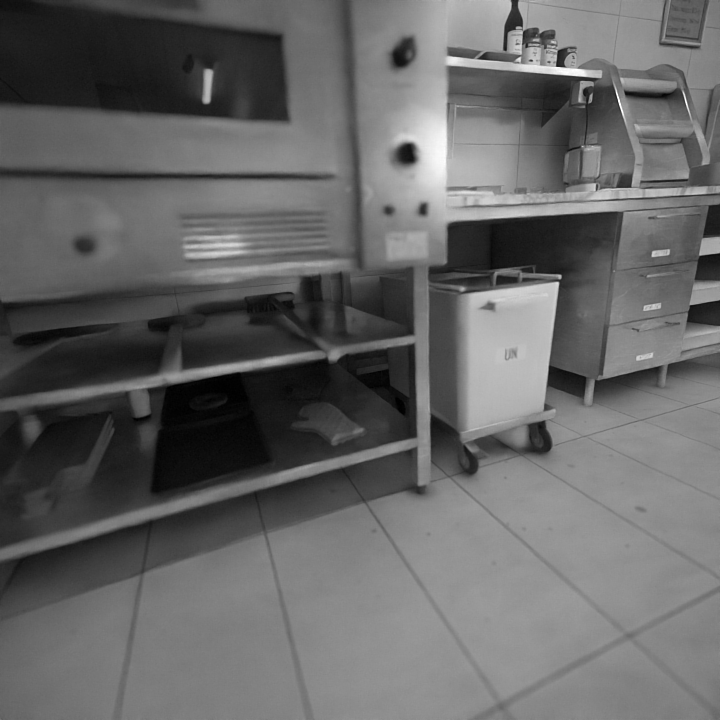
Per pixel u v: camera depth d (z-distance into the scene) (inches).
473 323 47.22
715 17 95.80
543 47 73.80
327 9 31.73
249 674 30.12
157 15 26.74
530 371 52.77
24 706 29.48
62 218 28.55
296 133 31.24
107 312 64.38
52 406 64.78
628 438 59.43
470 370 48.95
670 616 32.76
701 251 72.76
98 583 39.38
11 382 35.48
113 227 29.73
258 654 31.47
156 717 27.99
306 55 30.26
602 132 79.71
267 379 70.61
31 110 25.49
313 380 65.24
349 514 46.41
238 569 39.66
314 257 35.89
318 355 39.55
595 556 38.73
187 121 28.49
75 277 29.78
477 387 50.10
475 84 72.94
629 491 47.76
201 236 32.13
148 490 39.80
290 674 29.90
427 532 42.87
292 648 31.77
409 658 30.43
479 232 86.44
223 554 41.72
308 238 35.29
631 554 38.80
